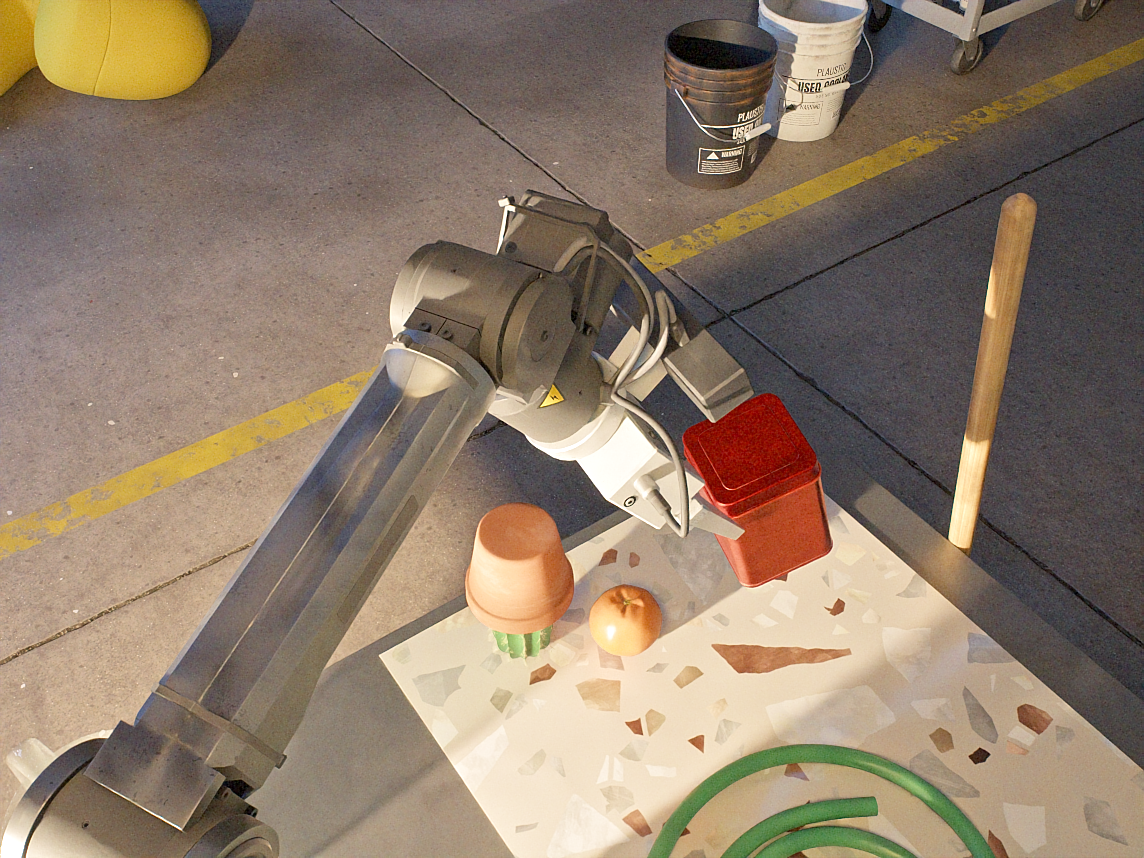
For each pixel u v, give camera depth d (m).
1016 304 0.814
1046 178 3.146
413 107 3.437
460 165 3.199
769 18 3.089
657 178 3.149
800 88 3.163
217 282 2.809
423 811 0.880
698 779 0.897
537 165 3.208
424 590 2.123
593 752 0.914
